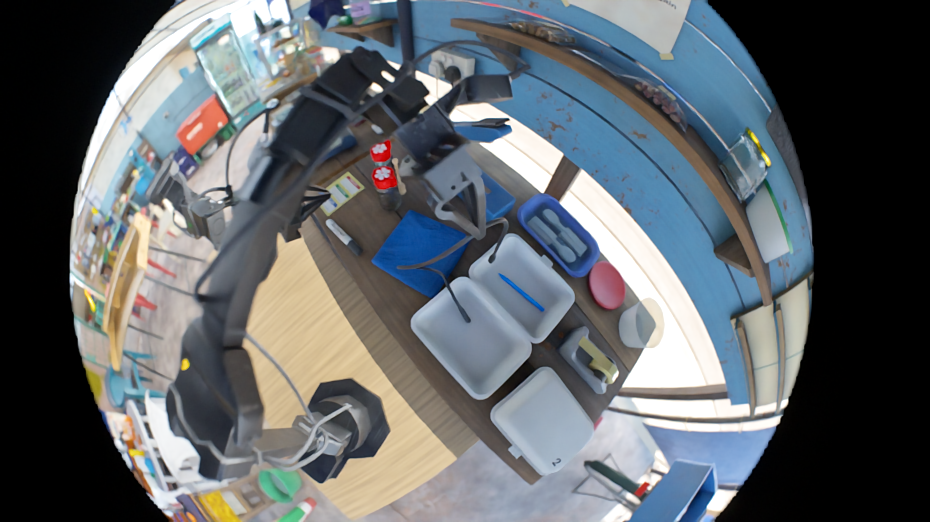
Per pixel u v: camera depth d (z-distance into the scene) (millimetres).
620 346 397
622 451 833
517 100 462
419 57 159
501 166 582
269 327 513
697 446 292
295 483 723
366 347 503
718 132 118
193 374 91
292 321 522
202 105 1439
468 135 389
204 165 1976
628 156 326
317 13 556
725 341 225
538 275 457
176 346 1036
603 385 329
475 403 372
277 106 890
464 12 336
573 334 385
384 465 392
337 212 529
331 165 650
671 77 141
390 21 471
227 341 100
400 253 480
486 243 493
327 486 352
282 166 115
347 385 459
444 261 472
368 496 351
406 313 437
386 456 402
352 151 671
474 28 254
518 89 434
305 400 445
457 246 270
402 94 153
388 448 411
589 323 422
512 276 461
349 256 483
